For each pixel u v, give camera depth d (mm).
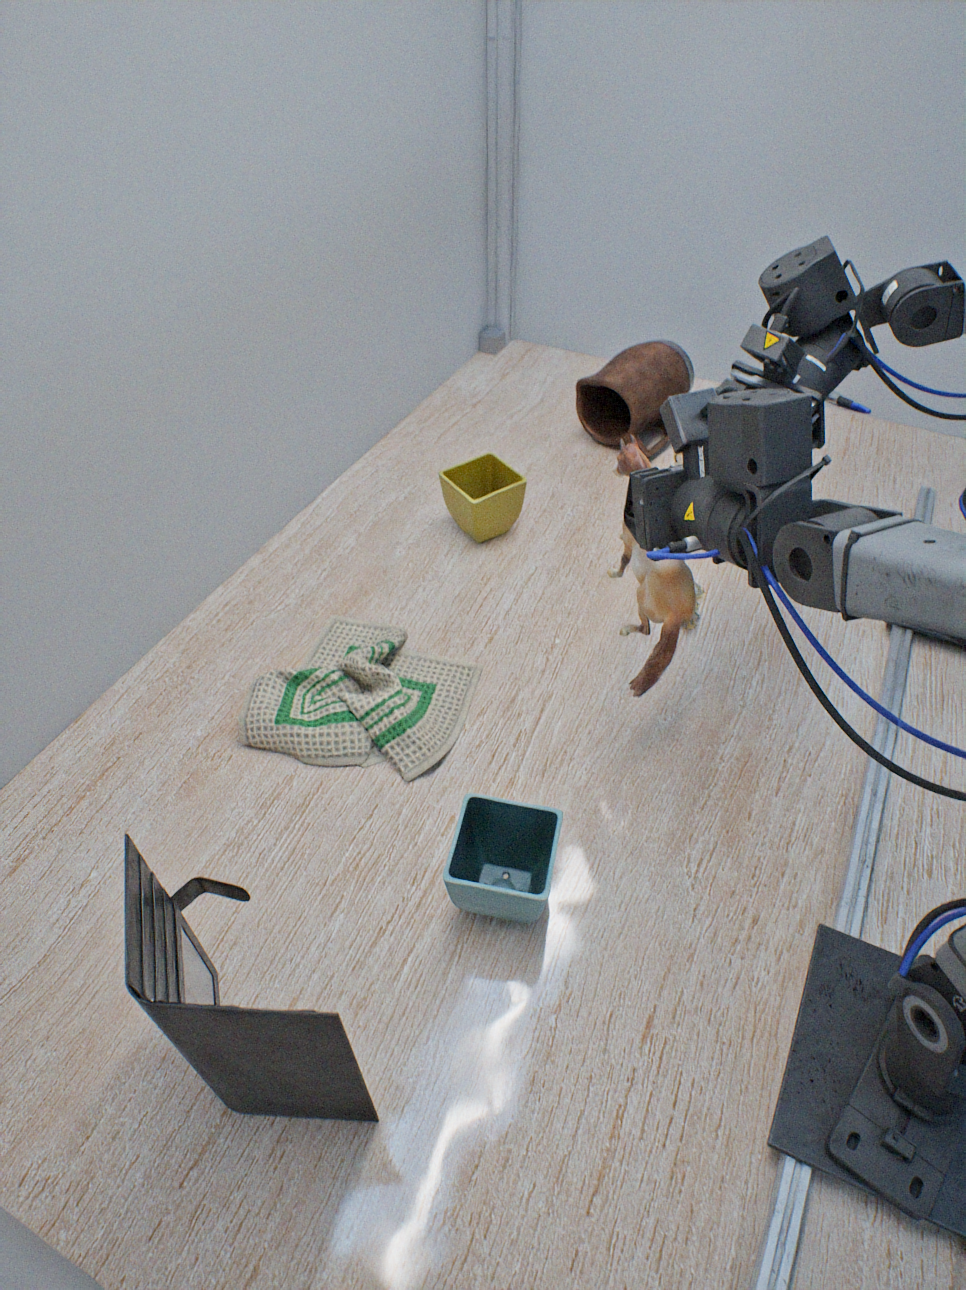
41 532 766
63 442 756
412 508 1154
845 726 567
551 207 1345
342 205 1012
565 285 1425
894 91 1034
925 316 739
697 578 1041
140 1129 597
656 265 1330
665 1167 577
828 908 719
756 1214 555
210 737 864
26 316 679
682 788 813
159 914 549
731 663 934
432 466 1231
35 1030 648
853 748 845
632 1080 620
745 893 731
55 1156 583
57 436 747
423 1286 528
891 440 1277
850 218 1155
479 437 1289
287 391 1036
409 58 1033
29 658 800
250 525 1057
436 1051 637
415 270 1218
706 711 884
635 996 666
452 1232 550
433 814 794
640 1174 574
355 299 1104
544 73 1214
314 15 859
